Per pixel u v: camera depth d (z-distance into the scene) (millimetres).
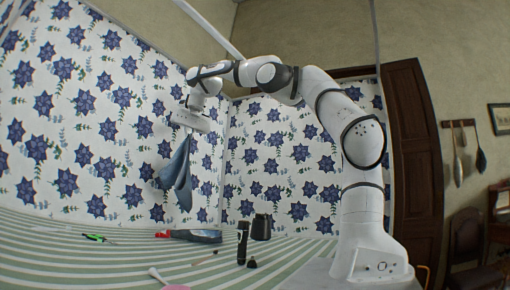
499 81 982
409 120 1441
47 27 403
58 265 205
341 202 473
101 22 652
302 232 1065
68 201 534
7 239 141
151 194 916
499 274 399
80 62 594
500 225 638
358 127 395
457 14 1324
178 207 1058
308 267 494
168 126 1052
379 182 448
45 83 454
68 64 542
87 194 619
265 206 1216
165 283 312
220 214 1335
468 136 1167
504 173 853
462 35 1286
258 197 1255
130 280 290
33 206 384
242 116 1488
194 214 1156
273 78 581
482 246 765
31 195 385
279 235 1122
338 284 353
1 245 106
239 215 1282
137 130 878
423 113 1370
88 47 617
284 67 587
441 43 1436
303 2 2474
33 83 402
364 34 1919
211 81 865
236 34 2888
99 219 647
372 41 1854
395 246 356
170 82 1071
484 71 1110
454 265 932
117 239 539
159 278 325
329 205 1040
